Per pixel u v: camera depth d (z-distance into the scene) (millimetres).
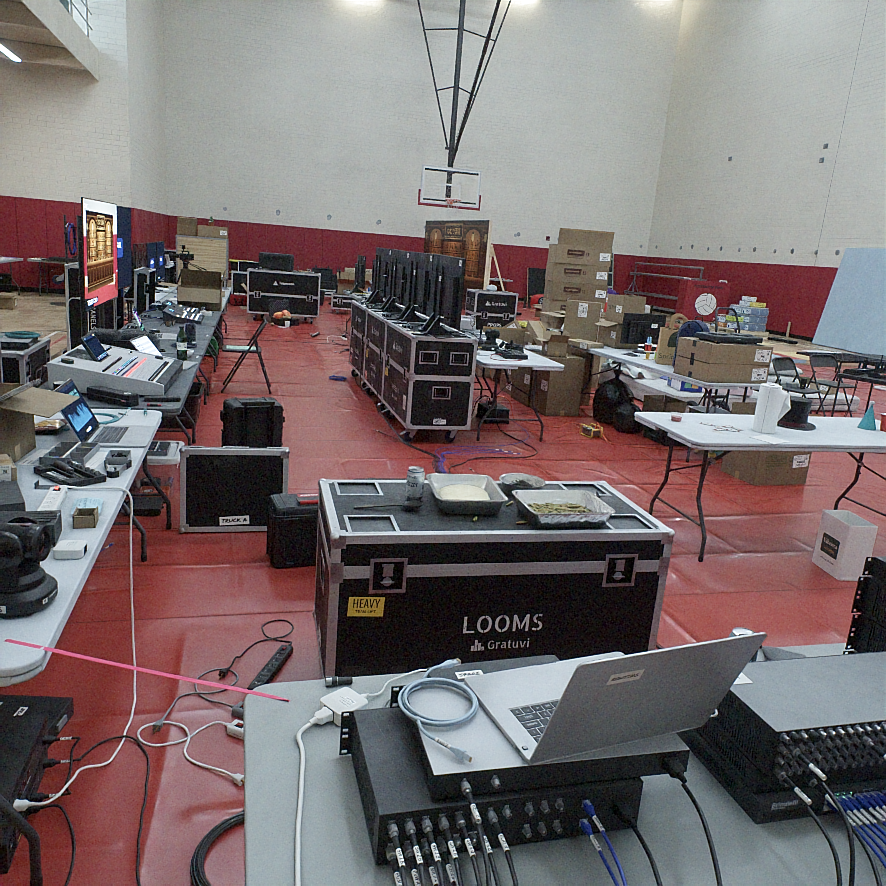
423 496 2902
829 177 19785
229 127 23931
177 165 23839
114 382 4075
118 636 3136
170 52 23023
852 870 1124
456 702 1346
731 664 1226
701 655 1169
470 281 21108
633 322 7989
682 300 22713
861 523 4420
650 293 27745
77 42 13700
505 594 2646
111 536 4118
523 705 1336
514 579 2639
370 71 24535
